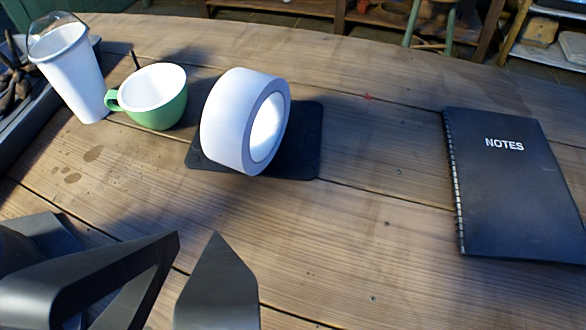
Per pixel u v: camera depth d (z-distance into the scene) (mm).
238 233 321
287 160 375
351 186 352
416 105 425
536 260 265
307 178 356
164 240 124
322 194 345
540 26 1581
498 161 339
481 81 453
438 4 1689
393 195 338
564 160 343
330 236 312
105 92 441
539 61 1591
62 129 443
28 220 324
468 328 236
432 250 291
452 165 342
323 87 462
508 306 243
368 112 423
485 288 257
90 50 391
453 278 269
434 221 311
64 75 367
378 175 356
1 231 239
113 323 93
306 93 455
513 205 299
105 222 334
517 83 446
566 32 1688
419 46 1444
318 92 455
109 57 566
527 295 247
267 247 309
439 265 280
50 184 373
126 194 359
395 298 264
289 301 272
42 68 353
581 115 392
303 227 321
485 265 272
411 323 247
